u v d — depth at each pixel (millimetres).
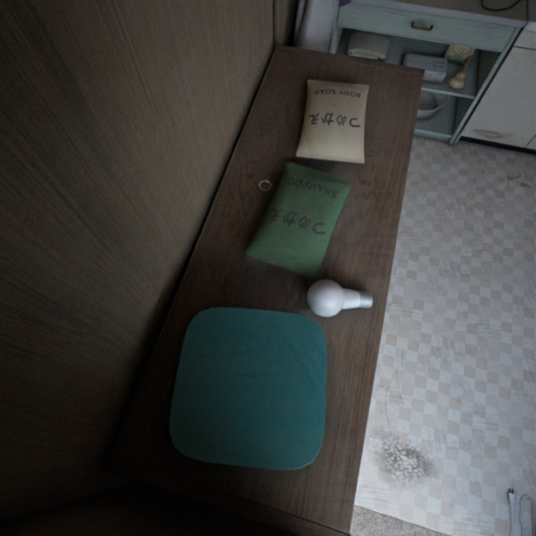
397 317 1889
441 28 1752
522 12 1644
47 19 270
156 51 416
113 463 534
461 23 1710
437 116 2336
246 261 660
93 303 415
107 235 409
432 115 2340
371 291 633
